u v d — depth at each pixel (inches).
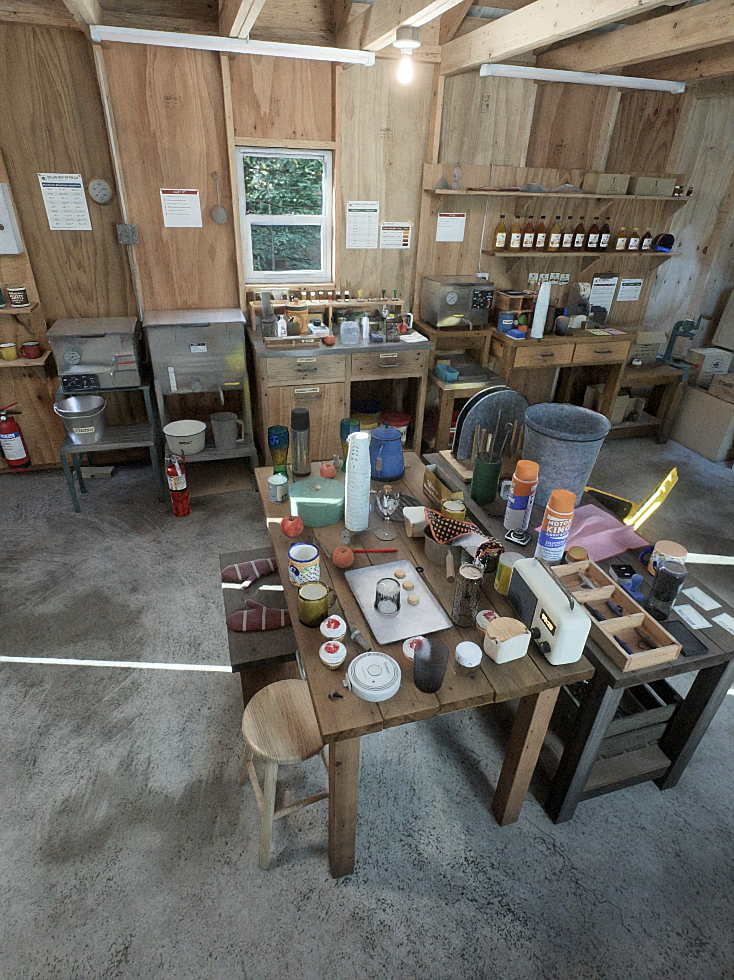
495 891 61.38
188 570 108.89
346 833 57.65
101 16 99.58
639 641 56.09
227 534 120.08
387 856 64.20
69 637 92.47
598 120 142.70
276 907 59.40
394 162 133.87
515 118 136.73
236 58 115.35
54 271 125.02
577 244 148.76
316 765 73.81
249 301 140.35
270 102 120.81
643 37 99.16
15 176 114.65
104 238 124.60
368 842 65.48
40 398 133.69
